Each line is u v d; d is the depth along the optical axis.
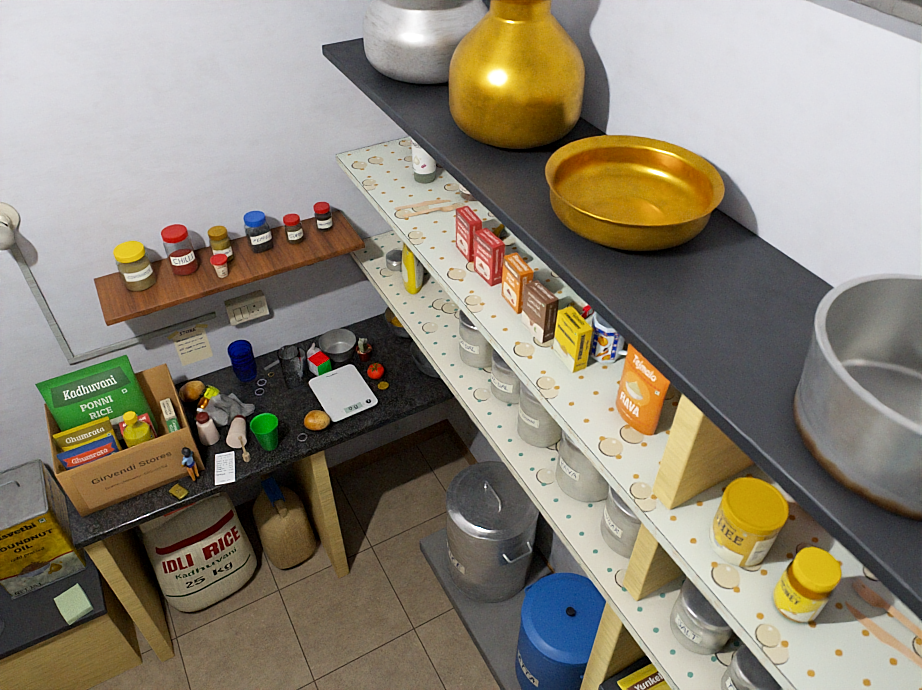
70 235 1.954
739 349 1.078
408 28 1.654
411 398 2.398
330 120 2.140
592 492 1.643
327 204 2.215
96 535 1.996
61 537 2.220
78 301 2.081
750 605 1.130
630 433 1.392
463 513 2.448
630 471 1.324
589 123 1.637
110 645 2.413
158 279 2.058
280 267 2.107
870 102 1.037
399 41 1.667
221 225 2.167
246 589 2.791
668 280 1.203
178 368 2.406
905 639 1.089
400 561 2.891
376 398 2.372
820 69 1.090
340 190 2.305
